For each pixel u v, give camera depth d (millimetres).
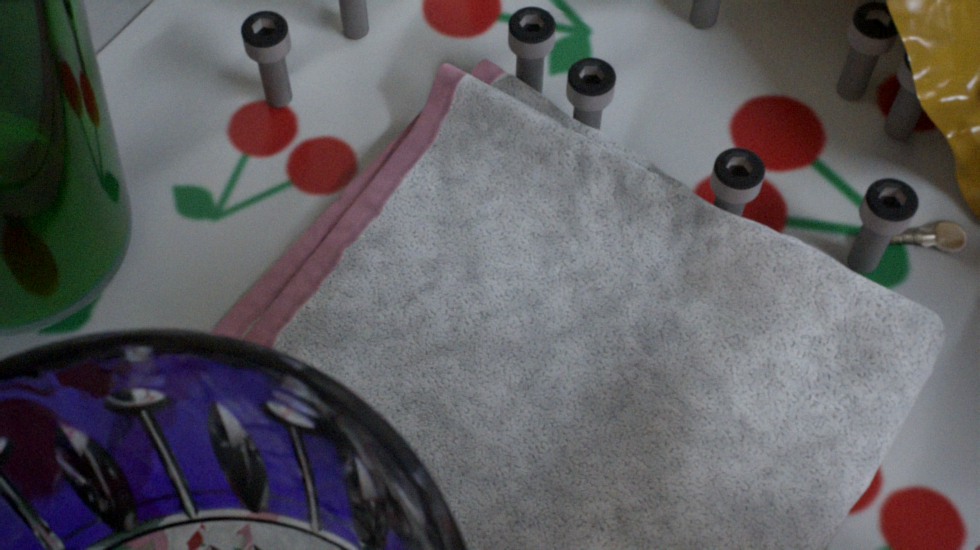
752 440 350
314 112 411
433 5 431
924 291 378
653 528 339
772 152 402
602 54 420
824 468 345
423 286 373
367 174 393
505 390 357
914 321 359
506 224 382
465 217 384
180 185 399
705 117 408
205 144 406
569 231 380
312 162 402
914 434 358
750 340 363
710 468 346
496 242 379
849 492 343
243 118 410
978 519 347
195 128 409
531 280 373
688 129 406
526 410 355
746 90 413
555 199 384
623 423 352
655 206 373
